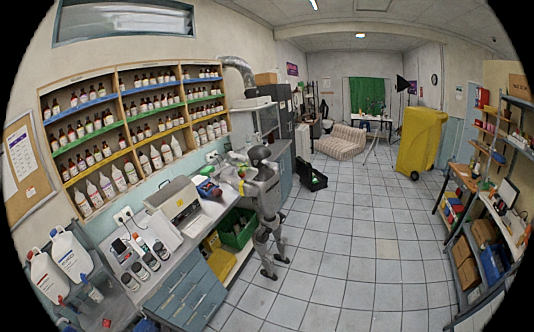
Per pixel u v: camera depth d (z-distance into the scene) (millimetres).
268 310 1116
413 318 662
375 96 4906
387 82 4693
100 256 652
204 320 900
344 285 1224
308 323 957
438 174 2401
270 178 1026
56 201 423
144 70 946
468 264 610
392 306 866
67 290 248
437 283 823
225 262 1386
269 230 1175
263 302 1195
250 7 1817
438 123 2059
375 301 977
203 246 1722
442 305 594
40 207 296
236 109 1910
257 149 951
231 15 1714
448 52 1517
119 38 666
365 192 2449
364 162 3219
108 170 803
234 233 1880
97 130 633
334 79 5504
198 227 981
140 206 1054
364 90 4985
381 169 2993
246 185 943
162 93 1150
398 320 719
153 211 849
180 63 1122
